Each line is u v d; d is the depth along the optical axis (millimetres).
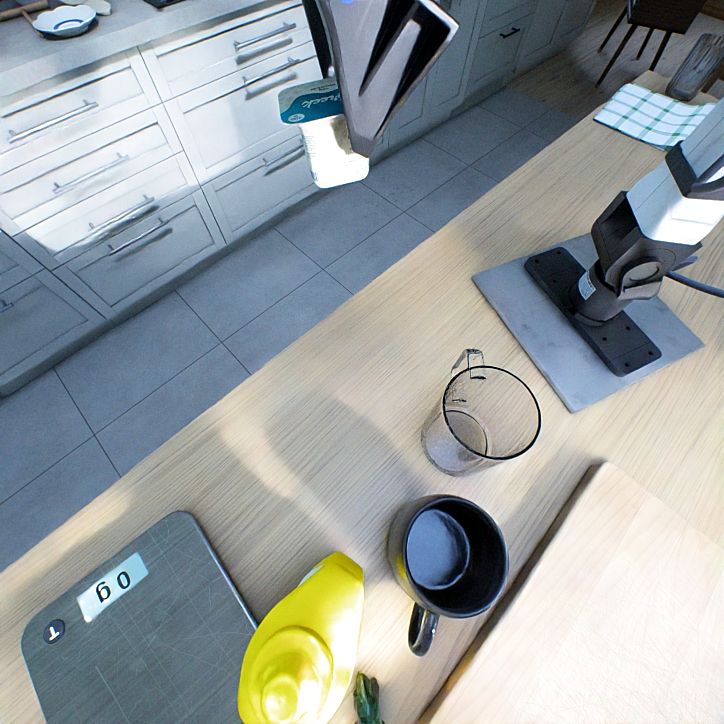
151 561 307
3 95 767
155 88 985
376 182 1950
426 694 281
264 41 1112
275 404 395
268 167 1450
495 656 276
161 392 1366
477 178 1976
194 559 308
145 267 1350
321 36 212
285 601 190
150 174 1131
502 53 2071
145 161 1095
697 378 414
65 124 901
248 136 1295
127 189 1111
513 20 1921
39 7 888
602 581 300
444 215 1834
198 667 274
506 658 275
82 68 847
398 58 174
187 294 1584
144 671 272
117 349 1452
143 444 1272
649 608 290
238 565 322
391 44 161
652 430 384
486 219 534
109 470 1229
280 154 1440
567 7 2217
